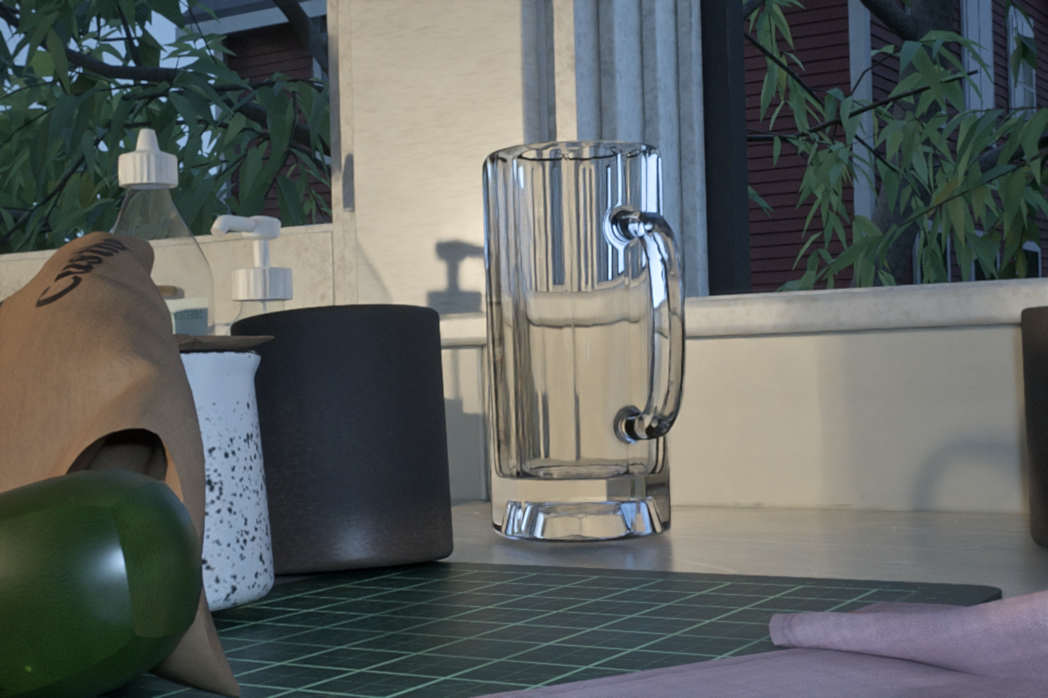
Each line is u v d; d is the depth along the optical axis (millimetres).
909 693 350
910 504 802
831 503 825
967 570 570
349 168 1023
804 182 4513
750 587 521
